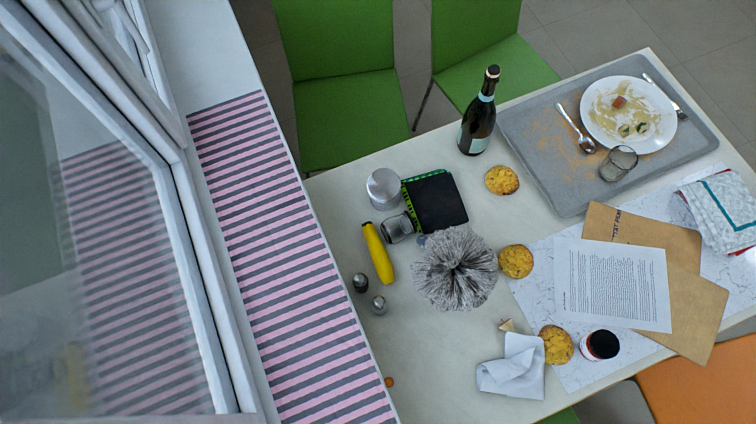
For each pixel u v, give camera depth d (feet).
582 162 4.258
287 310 3.309
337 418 3.029
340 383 3.111
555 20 8.069
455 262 3.515
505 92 5.701
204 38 4.300
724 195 3.941
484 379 3.487
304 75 5.762
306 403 3.070
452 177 4.187
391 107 5.667
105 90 2.766
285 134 7.347
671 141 4.314
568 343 3.605
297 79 5.797
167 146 3.407
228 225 3.573
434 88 7.598
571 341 3.624
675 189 4.147
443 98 7.518
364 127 5.569
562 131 4.390
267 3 8.423
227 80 4.107
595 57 7.740
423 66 7.776
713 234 3.858
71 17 2.443
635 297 3.768
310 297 3.340
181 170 3.586
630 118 4.391
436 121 7.355
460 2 5.142
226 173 3.747
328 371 3.143
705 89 7.433
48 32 2.322
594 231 3.995
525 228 4.051
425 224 3.987
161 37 4.320
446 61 5.737
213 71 4.150
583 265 3.889
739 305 3.743
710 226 3.856
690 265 3.866
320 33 5.298
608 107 4.445
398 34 8.055
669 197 4.119
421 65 7.785
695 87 7.453
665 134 4.279
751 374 4.392
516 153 4.271
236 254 3.482
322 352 3.191
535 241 4.003
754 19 7.946
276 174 3.730
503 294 3.837
